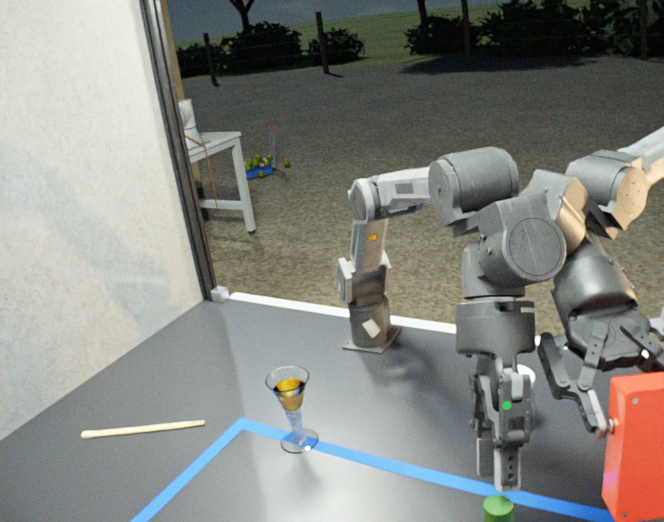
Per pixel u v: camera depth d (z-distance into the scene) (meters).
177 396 1.077
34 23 0.994
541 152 5.424
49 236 1.069
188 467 0.895
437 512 0.753
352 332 1.143
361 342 1.134
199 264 1.400
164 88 1.238
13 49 0.967
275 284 3.584
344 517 0.768
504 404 0.507
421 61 13.517
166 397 1.078
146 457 0.928
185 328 1.314
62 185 1.083
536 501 0.742
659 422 0.468
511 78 9.699
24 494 0.870
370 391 1.018
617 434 0.484
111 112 1.161
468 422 0.908
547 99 7.714
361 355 1.124
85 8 1.079
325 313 1.294
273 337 1.229
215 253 4.179
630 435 0.470
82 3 1.072
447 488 0.789
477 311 0.555
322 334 1.215
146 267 1.278
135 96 1.208
